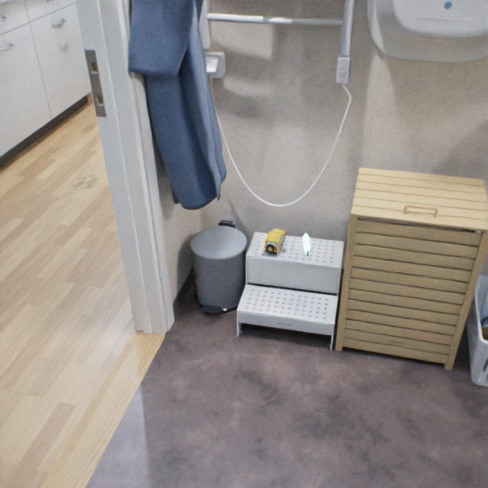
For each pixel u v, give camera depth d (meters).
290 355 2.004
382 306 1.848
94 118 3.932
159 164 1.837
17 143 3.346
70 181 3.155
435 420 1.758
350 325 1.934
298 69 1.878
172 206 2.011
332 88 1.885
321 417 1.779
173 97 1.637
